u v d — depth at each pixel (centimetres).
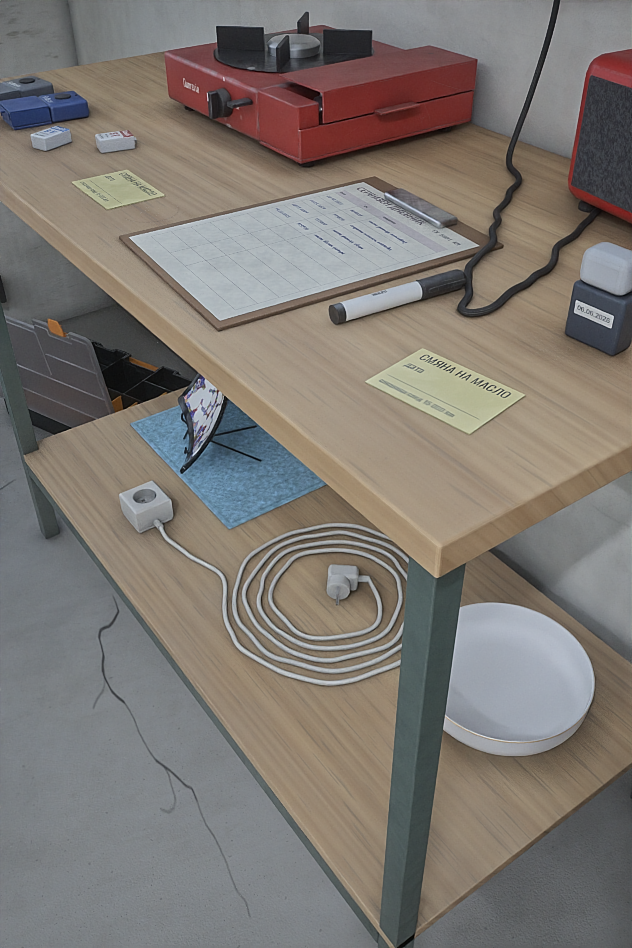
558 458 60.8
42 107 117.5
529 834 107.6
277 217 92.8
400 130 109.2
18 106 117.7
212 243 87.8
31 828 132.0
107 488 160.2
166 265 84.0
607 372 69.4
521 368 69.9
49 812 134.0
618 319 69.0
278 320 76.3
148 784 137.6
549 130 109.9
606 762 115.3
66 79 136.8
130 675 154.2
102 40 204.5
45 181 102.7
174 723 146.4
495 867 104.4
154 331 79.9
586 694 120.0
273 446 169.1
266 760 115.9
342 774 114.2
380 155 108.8
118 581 142.1
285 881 125.4
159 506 149.7
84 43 213.3
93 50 210.6
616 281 67.5
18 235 234.1
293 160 107.6
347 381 68.6
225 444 169.7
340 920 121.1
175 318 76.7
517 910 122.0
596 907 122.3
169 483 161.2
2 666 156.0
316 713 121.6
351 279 81.4
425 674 68.2
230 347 72.8
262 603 137.8
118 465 165.4
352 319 76.0
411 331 74.7
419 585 63.8
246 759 118.8
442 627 65.8
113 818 133.2
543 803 110.8
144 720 146.9
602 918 121.1
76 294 252.8
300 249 86.6
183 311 77.7
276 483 160.3
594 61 86.1
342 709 122.1
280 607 137.1
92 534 150.5
